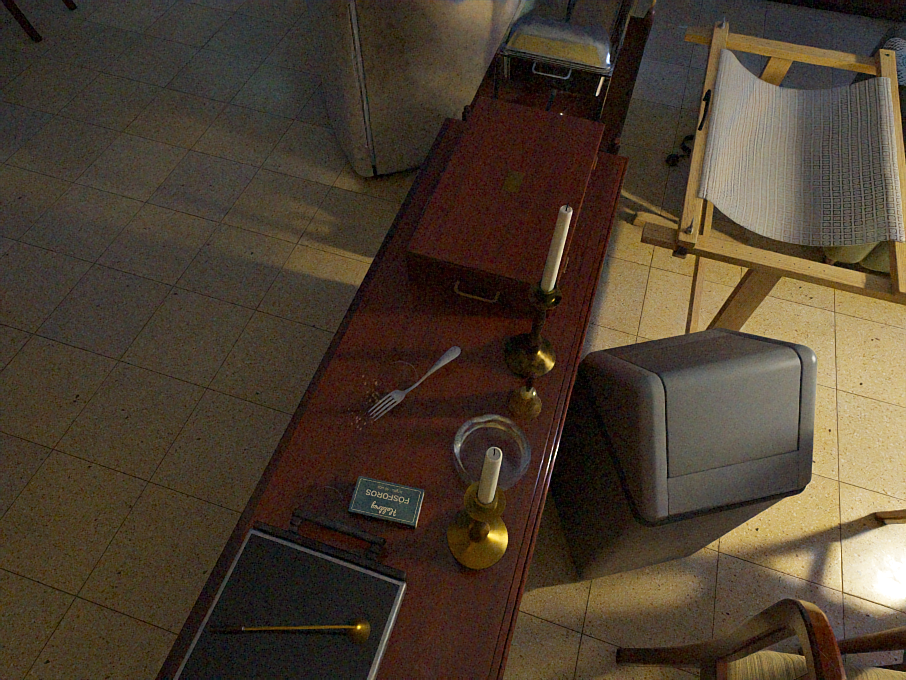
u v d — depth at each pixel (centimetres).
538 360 106.9
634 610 162.6
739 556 170.7
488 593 87.9
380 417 102.6
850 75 292.2
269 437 187.4
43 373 198.1
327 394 104.8
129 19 307.1
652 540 131.5
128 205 239.0
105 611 160.5
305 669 78.5
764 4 324.9
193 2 316.8
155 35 300.4
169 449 184.8
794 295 220.7
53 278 219.0
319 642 80.2
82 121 265.0
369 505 92.4
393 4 190.2
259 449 185.2
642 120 272.7
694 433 107.1
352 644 80.1
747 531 174.5
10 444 184.9
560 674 154.2
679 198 246.6
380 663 80.9
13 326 207.7
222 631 79.7
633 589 165.4
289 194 244.0
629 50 181.7
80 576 165.0
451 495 95.5
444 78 218.2
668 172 254.8
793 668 114.4
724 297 219.7
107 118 266.5
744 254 129.1
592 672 154.6
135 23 305.4
